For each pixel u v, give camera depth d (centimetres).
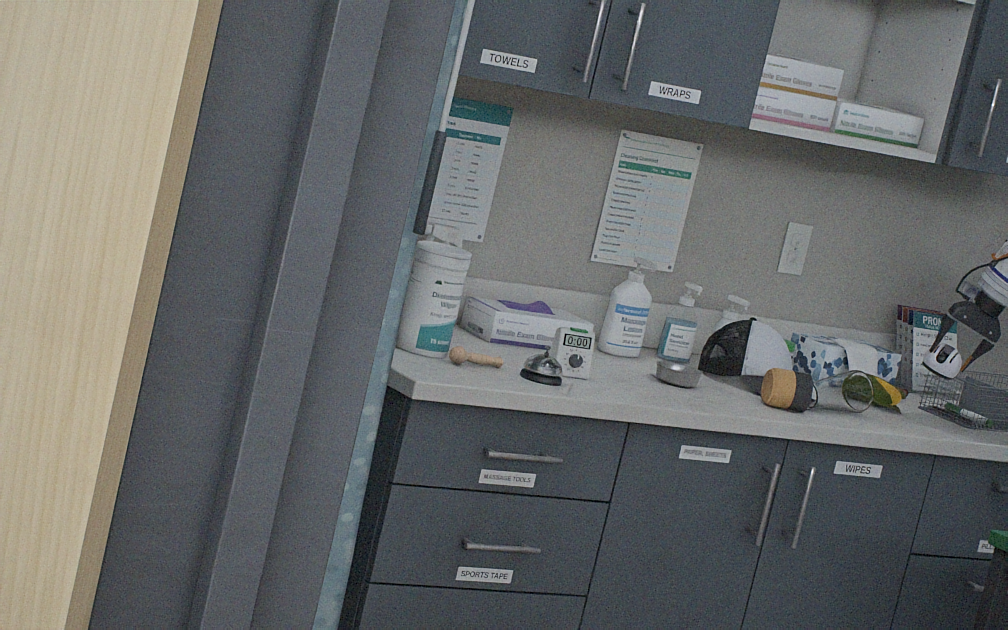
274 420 139.0
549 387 533.1
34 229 131.1
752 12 559.7
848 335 637.9
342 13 135.2
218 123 134.8
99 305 131.0
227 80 134.4
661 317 608.2
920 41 605.7
